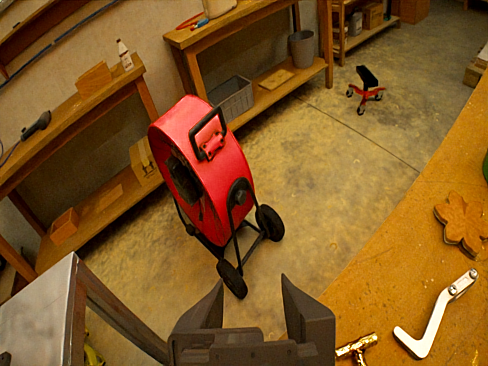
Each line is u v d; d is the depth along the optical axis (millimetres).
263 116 2246
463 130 343
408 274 245
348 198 1380
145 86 1343
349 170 1515
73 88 1558
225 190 965
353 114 1874
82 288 400
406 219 288
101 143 1841
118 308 504
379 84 2049
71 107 1276
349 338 228
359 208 1313
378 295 244
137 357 1129
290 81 2066
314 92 2266
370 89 2036
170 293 1331
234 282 1068
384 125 1681
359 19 2479
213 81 2169
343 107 1975
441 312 190
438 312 192
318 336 126
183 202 1408
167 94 1989
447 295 195
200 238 1471
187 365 113
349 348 211
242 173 1017
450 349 180
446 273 226
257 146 1973
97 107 1250
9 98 1307
